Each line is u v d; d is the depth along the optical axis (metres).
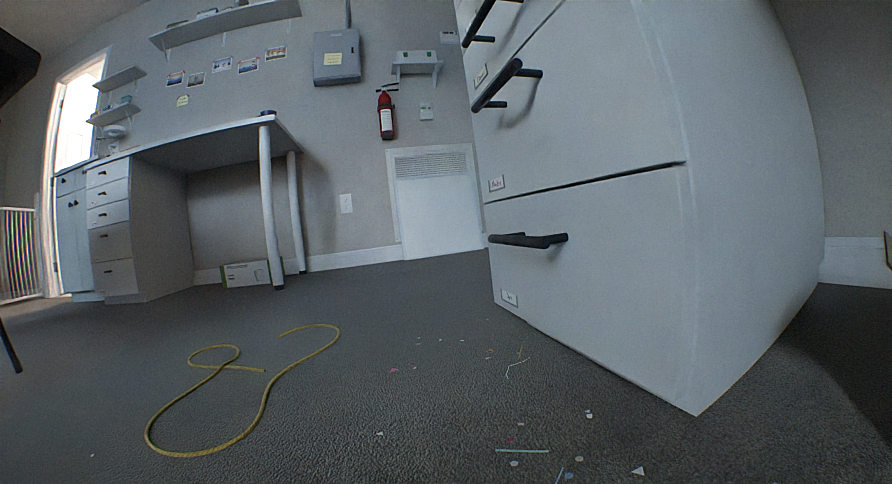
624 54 0.188
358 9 1.790
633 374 0.220
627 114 0.202
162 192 1.243
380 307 0.791
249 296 1.078
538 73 0.297
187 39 1.426
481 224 2.003
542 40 0.285
